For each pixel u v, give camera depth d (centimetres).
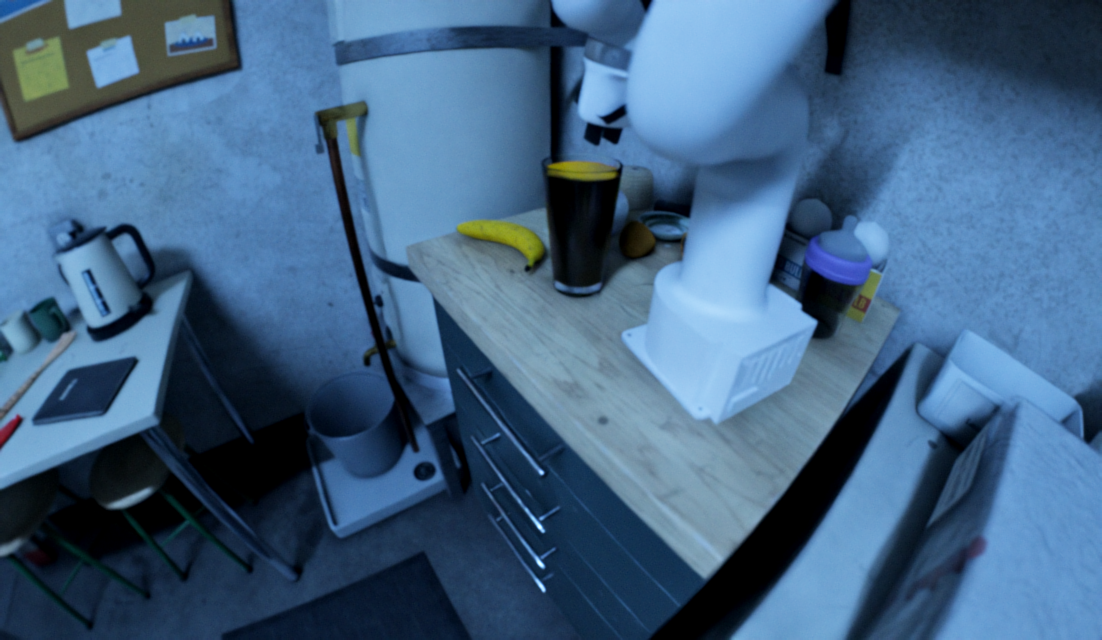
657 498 26.6
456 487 112.1
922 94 34.5
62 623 54.5
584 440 32.4
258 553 75.6
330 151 64.0
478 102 66.7
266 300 105.5
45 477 55.9
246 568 85.7
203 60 66.9
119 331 61.6
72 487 78.6
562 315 45.4
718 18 14.2
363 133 70.5
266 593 82.8
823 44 42.5
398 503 107.9
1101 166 19.1
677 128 19.2
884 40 35.5
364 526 103.8
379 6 54.8
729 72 15.5
